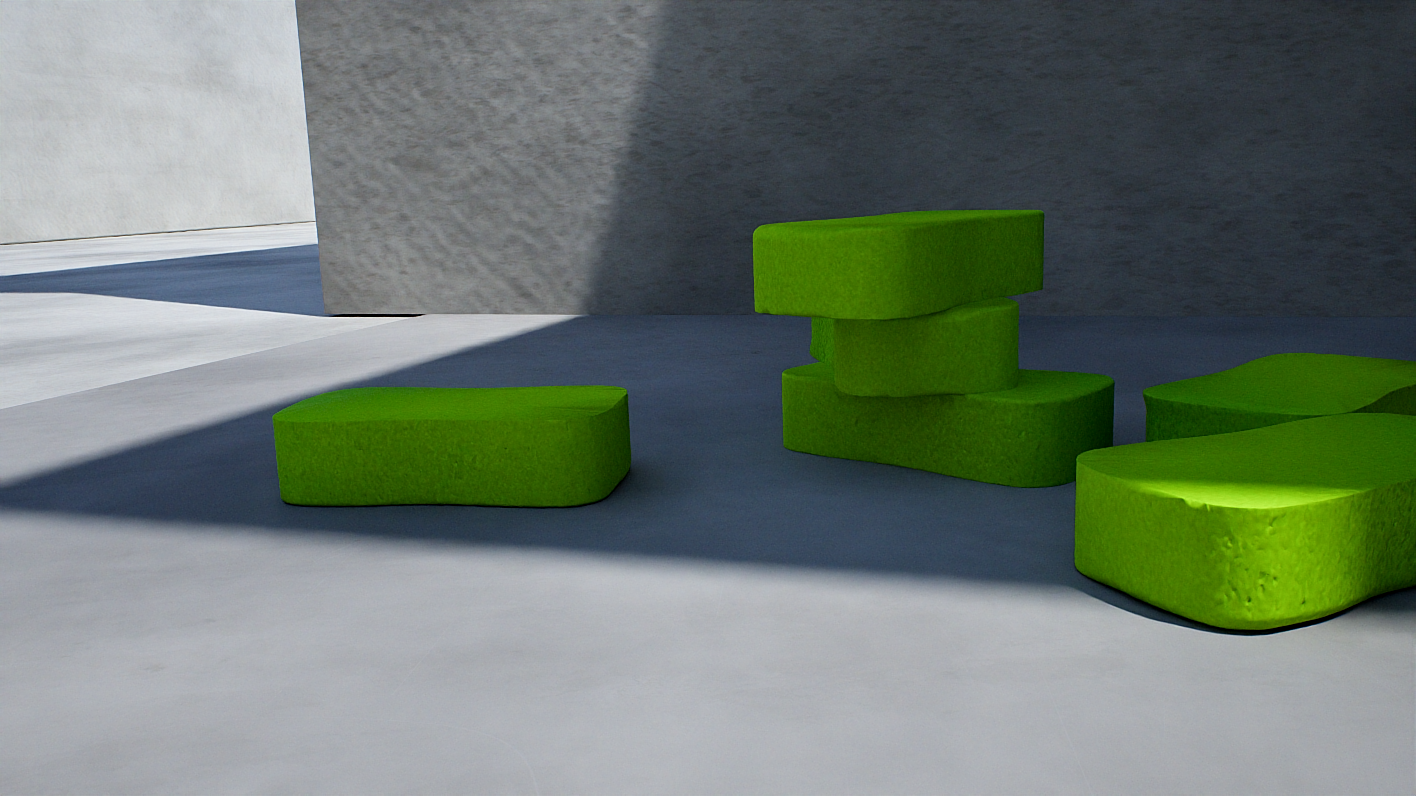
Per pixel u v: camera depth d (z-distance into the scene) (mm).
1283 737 312
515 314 1398
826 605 419
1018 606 411
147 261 2958
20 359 1190
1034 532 494
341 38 1406
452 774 308
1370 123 1077
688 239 1311
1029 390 578
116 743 333
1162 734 316
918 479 585
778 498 560
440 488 567
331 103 1427
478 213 1390
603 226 1341
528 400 600
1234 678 348
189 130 5418
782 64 1242
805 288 555
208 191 5542
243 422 796
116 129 5019
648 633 399
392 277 1444
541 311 1386
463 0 1346
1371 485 390
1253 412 512
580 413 561
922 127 1207
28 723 348
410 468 567
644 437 704
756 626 402
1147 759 303
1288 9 1082
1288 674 349
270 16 5924
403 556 493
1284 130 1101
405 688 363
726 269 1303
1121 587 414
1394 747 304
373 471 568
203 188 5511
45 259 3258
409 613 426
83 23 4845
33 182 4636
